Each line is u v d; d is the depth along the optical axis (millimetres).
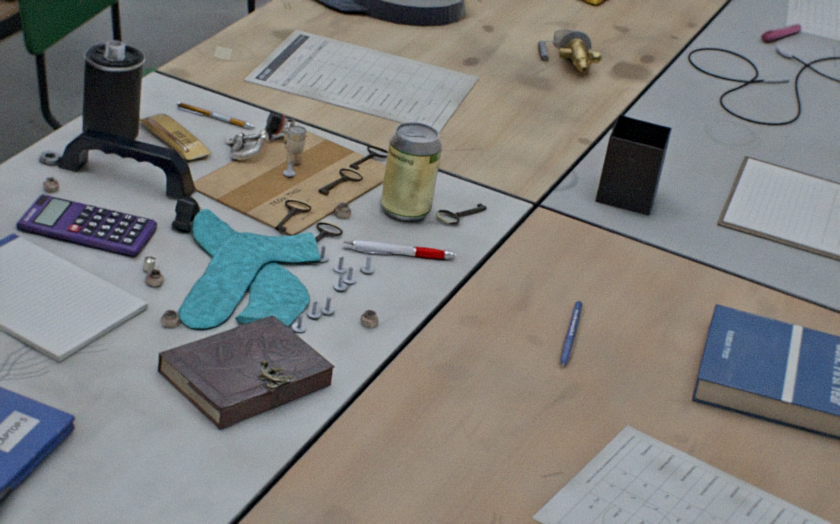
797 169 2464
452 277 2071
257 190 2178
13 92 3905
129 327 1884
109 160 2200
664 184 2362
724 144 2500
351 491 1695
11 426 1669
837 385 1925
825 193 2400
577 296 2074
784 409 1892
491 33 2727
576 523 1699
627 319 2045
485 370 1911
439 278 2065
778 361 1952
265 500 1664
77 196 2111
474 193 2261
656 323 2047
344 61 2553
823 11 3037
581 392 1900
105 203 2106
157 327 1892
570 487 1748
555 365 1939
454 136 2396
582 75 2637
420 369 1895
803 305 2132
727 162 2450
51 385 1772
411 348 1928
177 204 2068
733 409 1909
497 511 1700
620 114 2540
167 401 1778
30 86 3943
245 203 2146
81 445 1695
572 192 2302
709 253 2212
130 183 2157
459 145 2374
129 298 1919
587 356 1964
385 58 2583
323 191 2190
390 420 1806
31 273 1933
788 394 1895
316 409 1804
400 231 2148
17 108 3841
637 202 2271
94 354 1831
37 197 2095
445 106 2469
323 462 1729
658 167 2239
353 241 2089
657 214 2283
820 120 2625
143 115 2320
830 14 3030
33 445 1649
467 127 2426
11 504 1602
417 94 2491
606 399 1895
